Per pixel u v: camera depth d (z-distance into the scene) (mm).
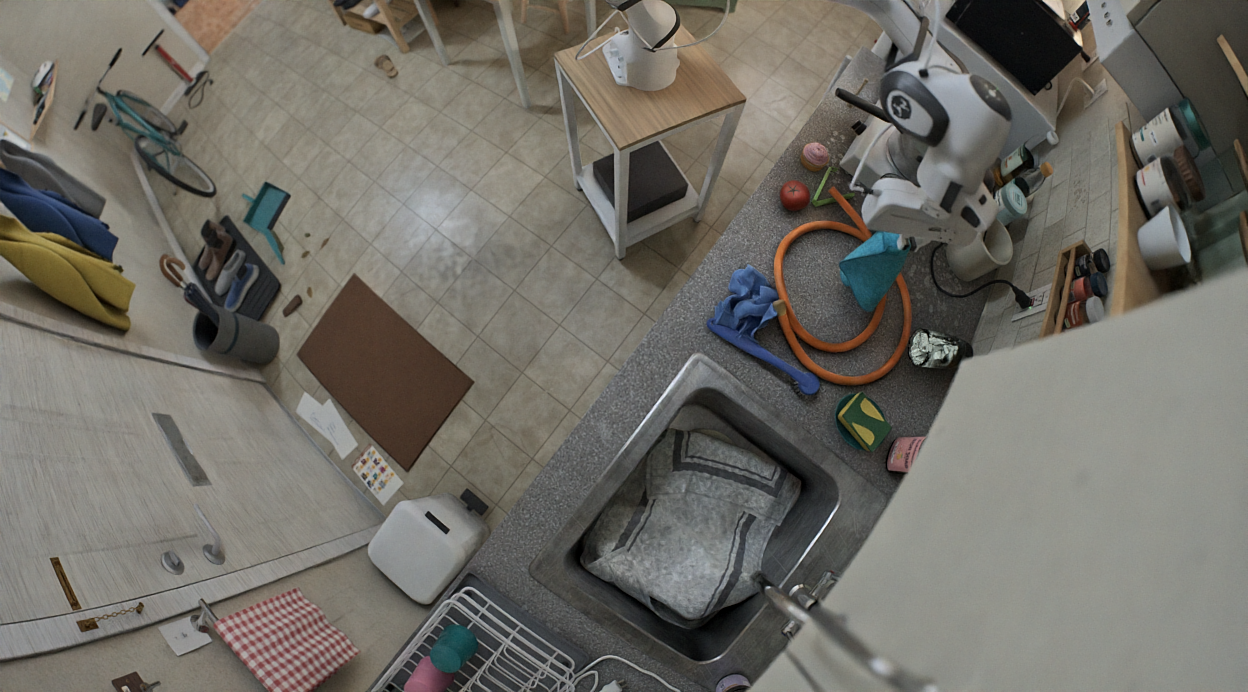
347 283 1854
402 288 1853
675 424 1027
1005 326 775
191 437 1017
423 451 1738
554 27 2103
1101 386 179
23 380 412
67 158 1032
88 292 750
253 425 1410
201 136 2066
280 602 753
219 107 2104
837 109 985
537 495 837
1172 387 115
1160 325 138
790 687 287
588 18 1852
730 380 869
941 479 308
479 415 1764
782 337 886
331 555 1167
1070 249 552
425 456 1735
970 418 317
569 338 1814
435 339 1815
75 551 359
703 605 850
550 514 831
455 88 2035
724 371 871
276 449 1430
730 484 983
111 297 864
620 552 912
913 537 295
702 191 1647
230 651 568
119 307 911
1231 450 57
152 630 427
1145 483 113
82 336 734
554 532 825
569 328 1821
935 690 167
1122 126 306
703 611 851
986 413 298
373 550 1273
